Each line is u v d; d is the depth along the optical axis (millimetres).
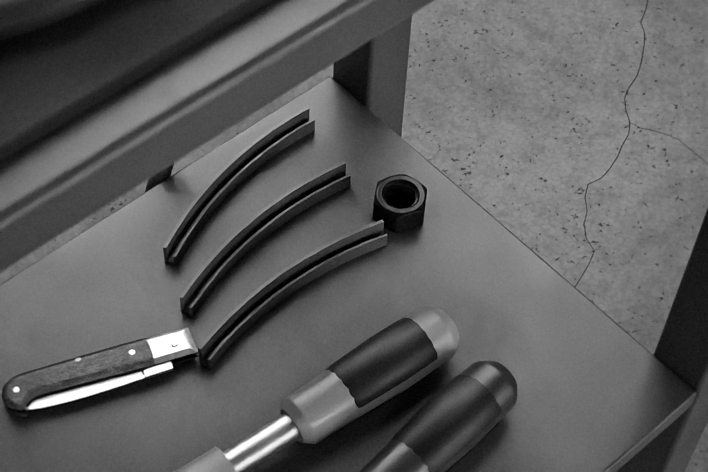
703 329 784
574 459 791
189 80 299
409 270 861
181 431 793
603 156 1328
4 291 842
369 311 843
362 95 934
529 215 1285
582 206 1293
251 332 832
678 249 1269
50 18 296
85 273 852
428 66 1386
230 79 301
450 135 1336
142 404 802
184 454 785
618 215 1289
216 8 306
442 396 776
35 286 845
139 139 291
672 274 1253
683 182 1314
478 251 871
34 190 281
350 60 922
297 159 908
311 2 313
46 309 836
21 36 299
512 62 1393
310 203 884
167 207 882
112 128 291
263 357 822
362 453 789
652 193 1305
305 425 770
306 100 936
